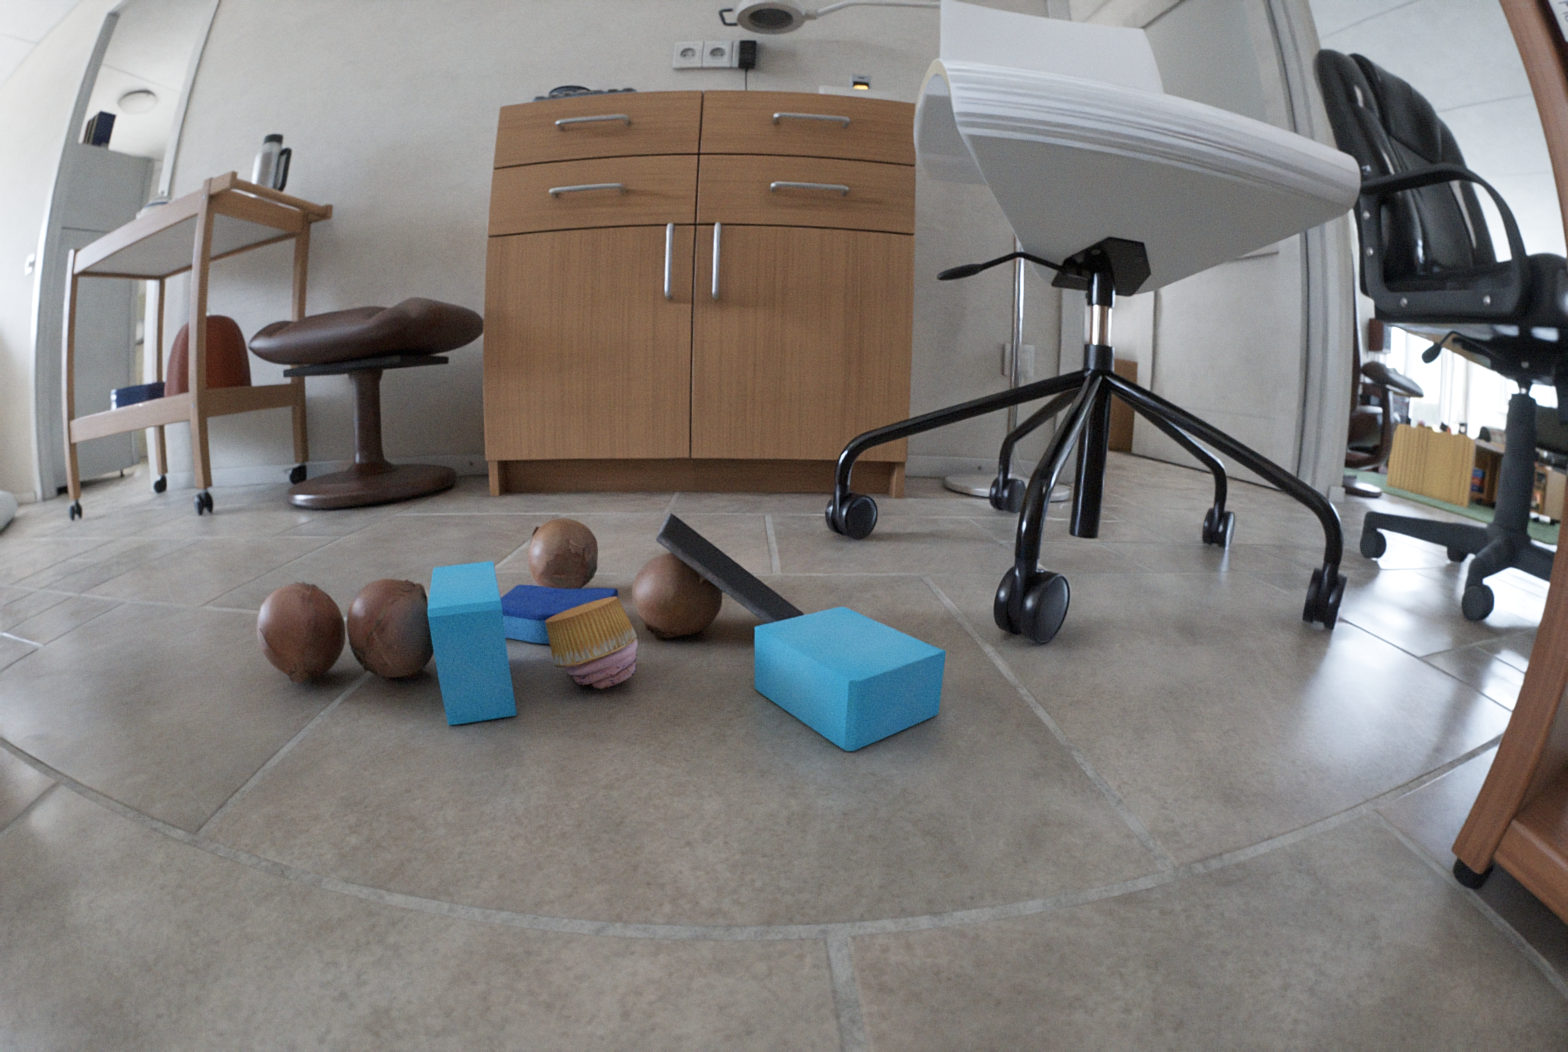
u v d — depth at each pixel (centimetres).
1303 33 118.9
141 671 33.8
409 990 16.7
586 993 18.5
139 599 48.6
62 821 15.7
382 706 36.7
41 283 101.0
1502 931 12.4
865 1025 17.9
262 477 135.9
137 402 98.1
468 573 40.6
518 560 72.3
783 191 102.3
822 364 111.1
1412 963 13.9
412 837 25.1
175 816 20.8
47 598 43.2
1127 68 74.4
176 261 104.4
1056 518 107.3
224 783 24.9
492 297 102.7
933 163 71.6
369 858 23.0
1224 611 60.0
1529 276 37.1
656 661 47.3
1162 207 51.7
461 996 17.1
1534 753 13.4
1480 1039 8.0
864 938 22.1
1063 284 72.5
